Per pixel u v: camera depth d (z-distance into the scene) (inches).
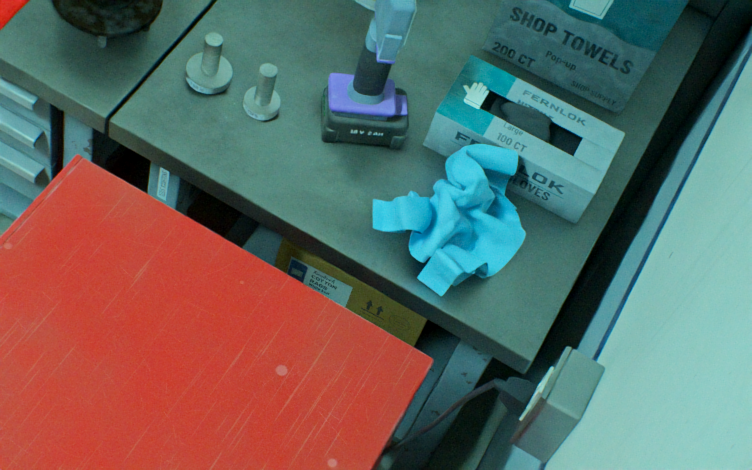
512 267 69.20
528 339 67.02
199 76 70.56
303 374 62.60
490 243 69.13
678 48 80.55
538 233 70.77
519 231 68.89
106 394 59.98
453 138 70.77
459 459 101.79
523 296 68.37
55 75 69.54
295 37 74.52
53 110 73.16
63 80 69.48
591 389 52.04
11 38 70.21
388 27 63.08
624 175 74.25
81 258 63.42
